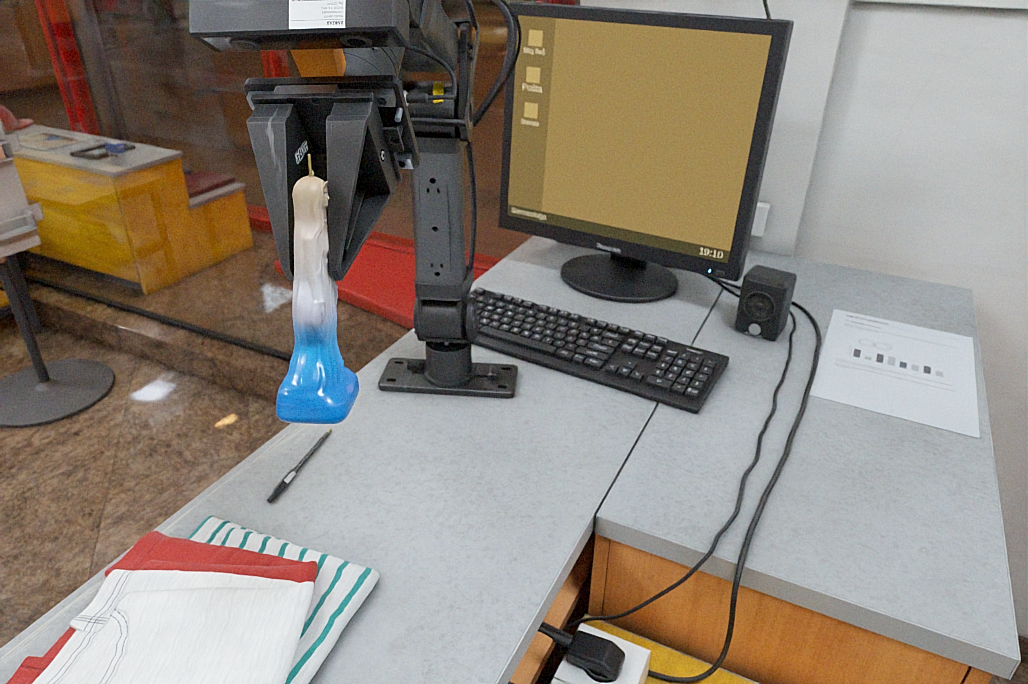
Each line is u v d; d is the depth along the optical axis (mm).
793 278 1120
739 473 867
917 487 850
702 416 966
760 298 1120
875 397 1011
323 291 441
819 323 1200
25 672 617
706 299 1271
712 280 1336
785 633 759
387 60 501
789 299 1131
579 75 1168
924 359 1103
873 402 1000
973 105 1254
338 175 438
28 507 2067
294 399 447
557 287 1303
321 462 872
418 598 699
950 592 715
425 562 738
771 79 1030
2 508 2062
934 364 1090
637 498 826
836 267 1400
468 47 782
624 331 1114
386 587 710
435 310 930
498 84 809
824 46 1262
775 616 755
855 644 725
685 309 1236
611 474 861
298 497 818
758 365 1081
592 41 1139
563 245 1474
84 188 2840
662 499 825
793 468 876
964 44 1222
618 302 1255
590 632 791
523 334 1113
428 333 945
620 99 1148
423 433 925
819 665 758
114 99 4030
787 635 759
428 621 676
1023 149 1250
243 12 416
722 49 1048
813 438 928
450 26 721
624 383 1016
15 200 2227
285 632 622
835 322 1202
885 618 694
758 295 1120
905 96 1293
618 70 1134
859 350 1123
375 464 870
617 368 1035
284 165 442
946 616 690
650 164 1161
